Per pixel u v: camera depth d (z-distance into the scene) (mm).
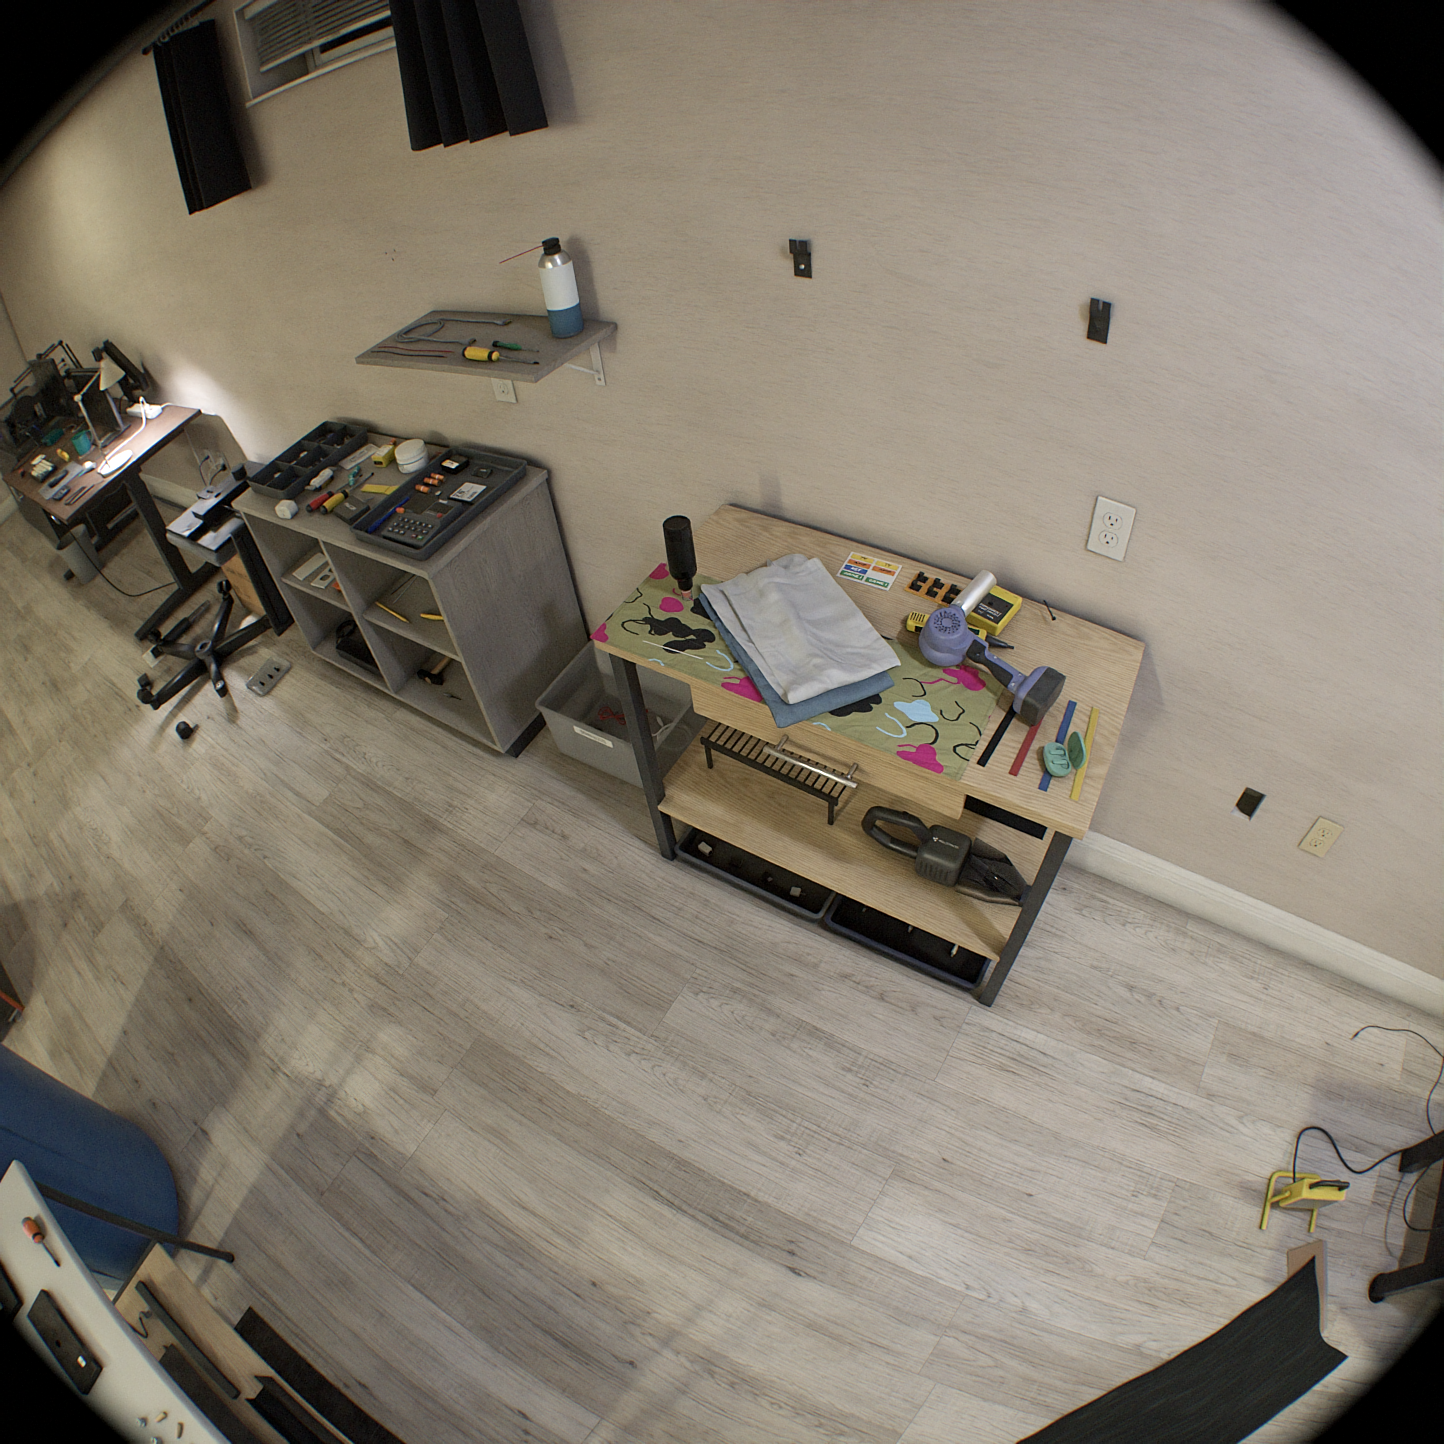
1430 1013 1490
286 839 2212
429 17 977
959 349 1219
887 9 812
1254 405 981
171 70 1237
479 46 1041
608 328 1526
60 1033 1795
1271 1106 1470
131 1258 1252
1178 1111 1518
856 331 1296
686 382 1572
